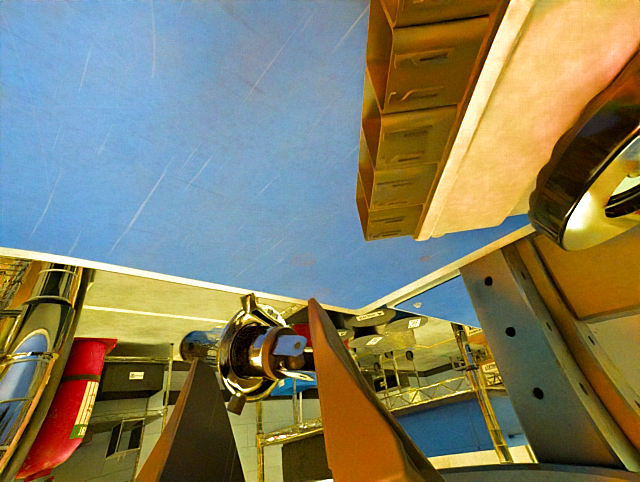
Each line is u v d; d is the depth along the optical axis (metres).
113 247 0.250
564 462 0.282
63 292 0.324
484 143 0.156
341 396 0.113
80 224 0.225
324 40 0.150
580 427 0.279
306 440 1.243
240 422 3.670
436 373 6.091
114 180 0.198
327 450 0.104
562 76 0.133
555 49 0.123
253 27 0.141
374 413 0.103
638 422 0.303
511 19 0.109
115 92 0.156
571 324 0.341
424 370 6.215
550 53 0.124
